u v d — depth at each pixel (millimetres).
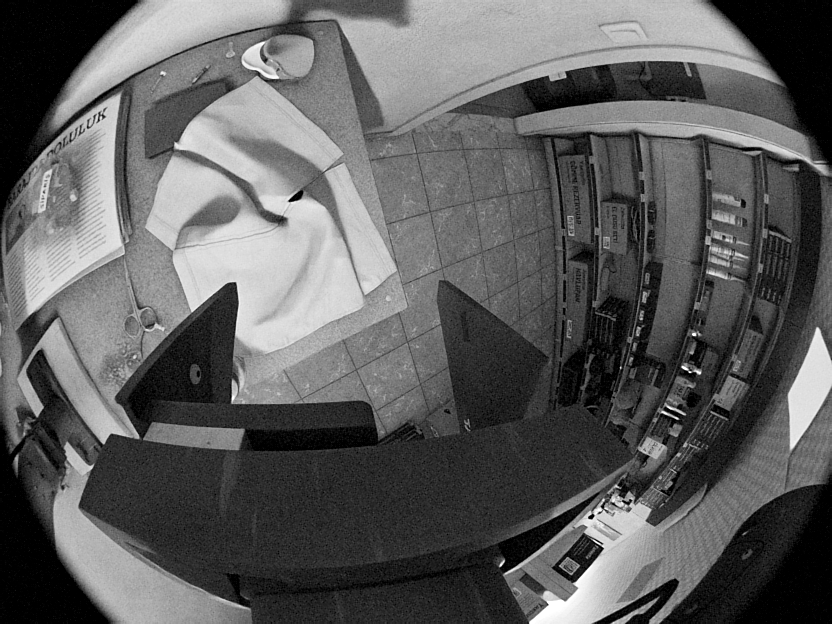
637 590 1014
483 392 88
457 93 656
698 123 536
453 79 533
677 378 1526
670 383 1570
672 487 1747
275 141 232
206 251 210
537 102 1486
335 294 335
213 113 162
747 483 584
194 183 187
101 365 162
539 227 1943
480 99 1279
